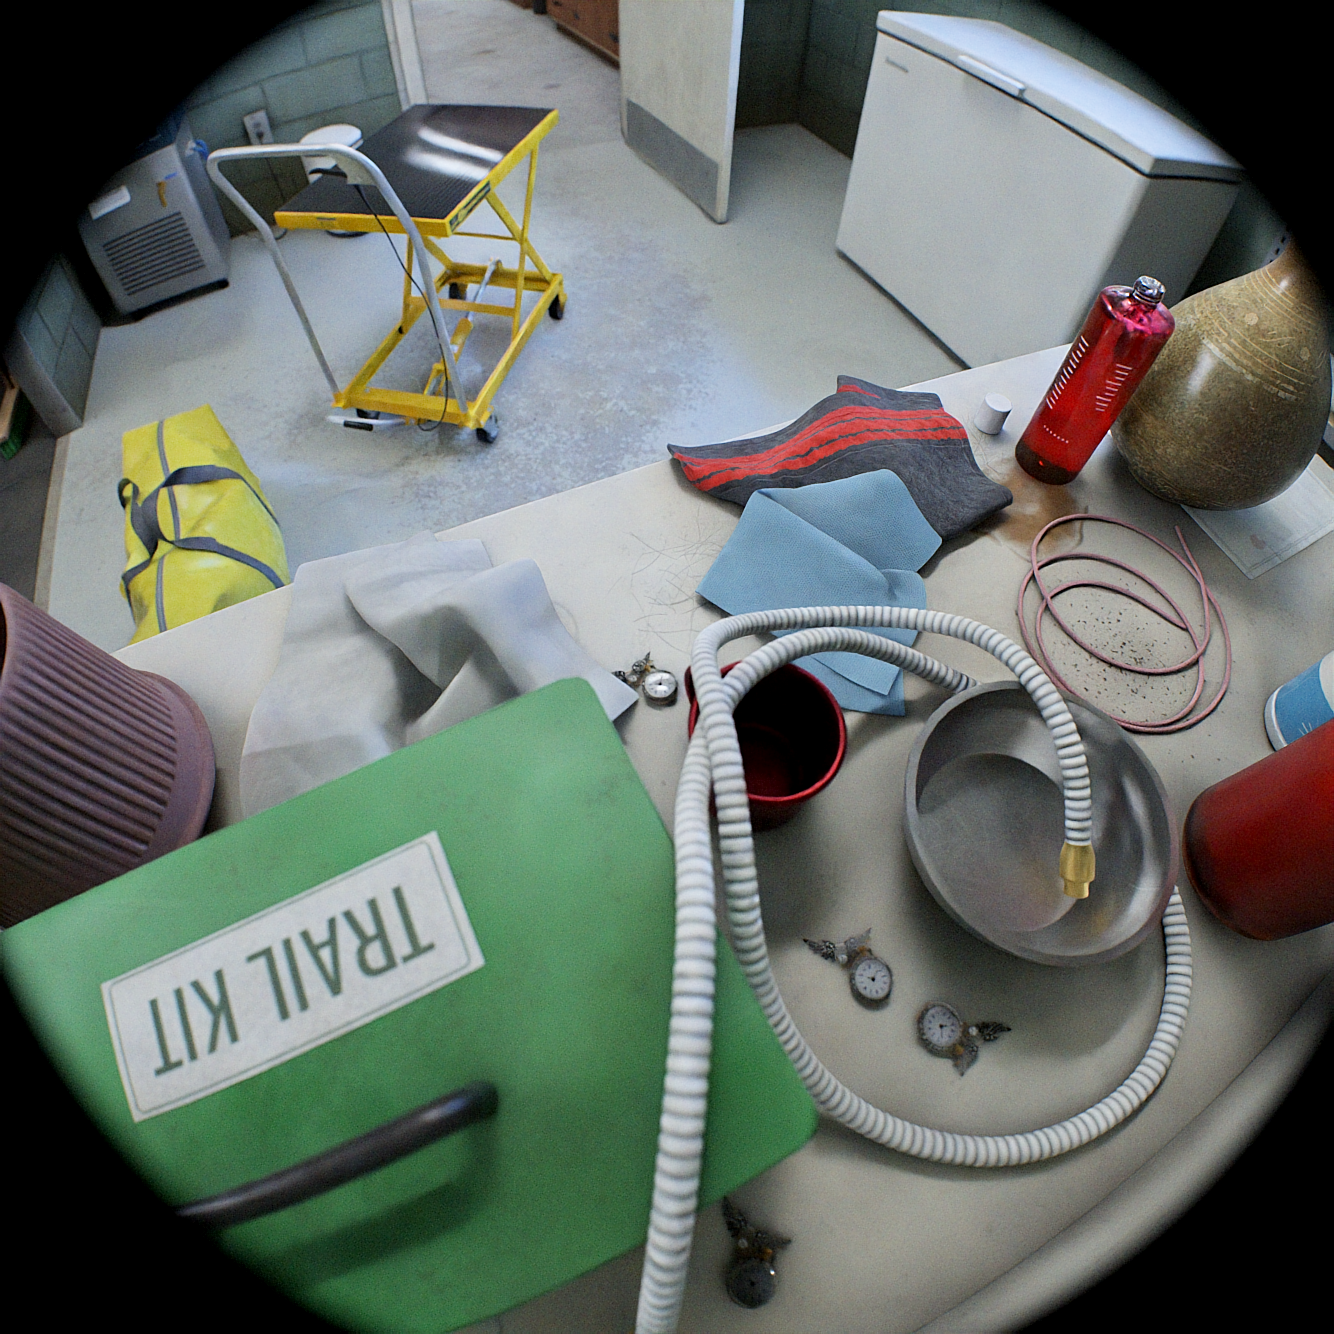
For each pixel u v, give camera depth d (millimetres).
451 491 1757
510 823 279
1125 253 1480
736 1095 230
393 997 242
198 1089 219
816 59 2811
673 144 2549
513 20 4253
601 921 260
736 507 547
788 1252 299
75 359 1919
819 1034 354
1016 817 415
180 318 2190
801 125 3124
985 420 596
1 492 1746
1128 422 519
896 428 556
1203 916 387
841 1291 289
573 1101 228
